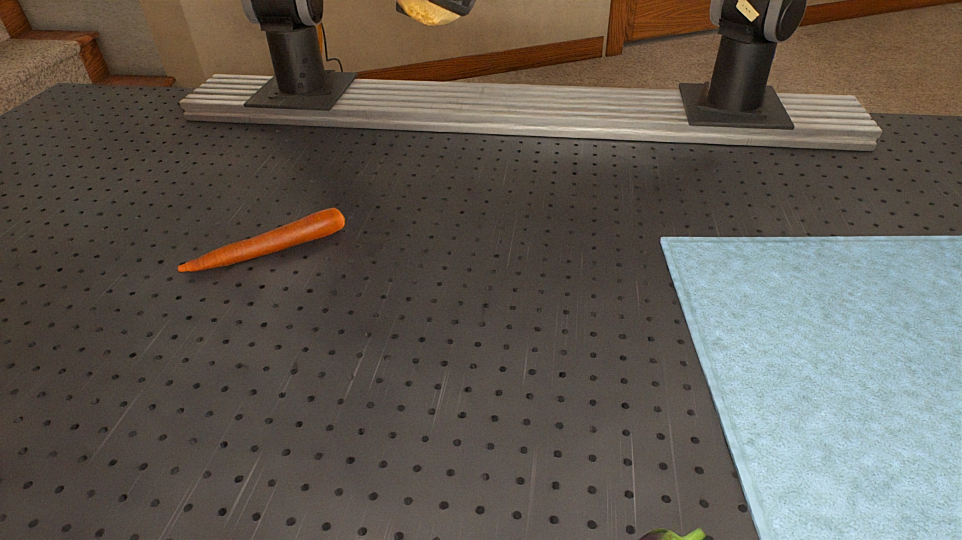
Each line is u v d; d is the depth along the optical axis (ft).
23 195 2.443
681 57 9.781
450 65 9.115
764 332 1.714
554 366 1.654
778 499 1.320
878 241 2.028
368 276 1.979
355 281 1.960
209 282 1.977
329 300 1.891
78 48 7.598
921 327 1.713
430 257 2.049
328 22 8.238
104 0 7.668
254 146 2.719
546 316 1.809
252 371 1.670
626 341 1.720
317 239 2.148
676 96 2.779
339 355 1.708
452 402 1.568
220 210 2.313
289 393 1.606
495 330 1.769
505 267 1.996
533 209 2.260
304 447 1.473
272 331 1.791
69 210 2.342
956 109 8.038
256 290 1.939
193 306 1.887
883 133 2.654
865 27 10.669
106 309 1.887
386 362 1.682
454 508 1.339
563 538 1.280
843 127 2.495
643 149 2.599
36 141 2.818
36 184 2.506
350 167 2.546
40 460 1.465
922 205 2.211
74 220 2.286
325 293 1.918
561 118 2.644
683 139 2.620
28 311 1.889
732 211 2.214
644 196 2.309
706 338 1.702
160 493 1.387
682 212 2.218
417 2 1.290
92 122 2.975
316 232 2.095
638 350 1.692
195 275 2.007
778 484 1.348
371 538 1.291
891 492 1.326
